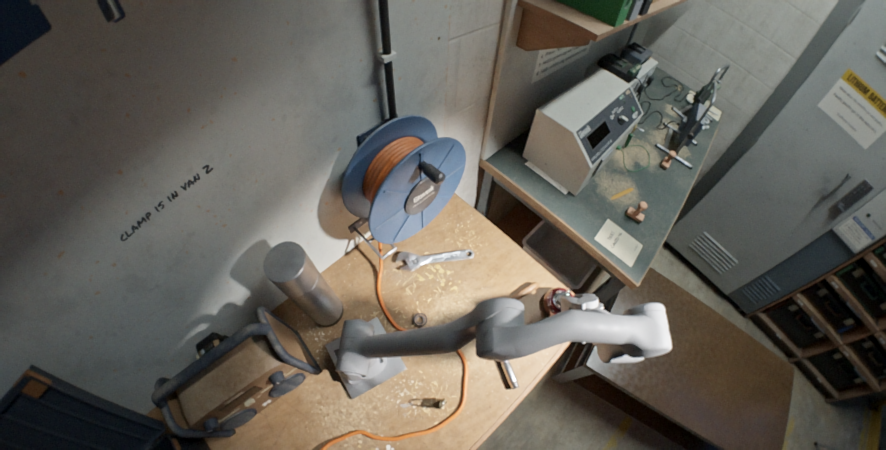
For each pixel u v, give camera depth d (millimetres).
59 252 271
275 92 422
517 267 867
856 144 754
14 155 177
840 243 985
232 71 351
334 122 548
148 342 484
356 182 639
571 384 1521
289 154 518
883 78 555
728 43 1297
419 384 699
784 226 1210
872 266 867
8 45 126
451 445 629
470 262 868
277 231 613
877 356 967
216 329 633
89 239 304
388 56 504
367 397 675
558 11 626
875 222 789
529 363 733
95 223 302
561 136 948
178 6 246
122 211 330
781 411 997
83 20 176
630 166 1157
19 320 242
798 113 917
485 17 659
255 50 356
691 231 1724
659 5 789
